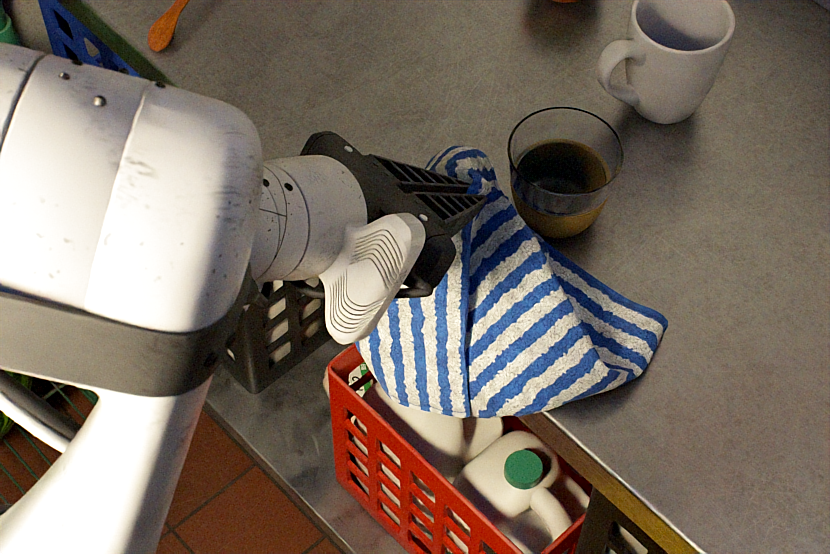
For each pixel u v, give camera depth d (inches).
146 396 14.73
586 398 40.12
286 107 46.48
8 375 18.76
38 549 16.48
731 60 48.00
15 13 71.32
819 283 42.58
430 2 49.46
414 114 46.37
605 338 40.91
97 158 14.16
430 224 34.05
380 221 31.35
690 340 41.32
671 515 38.01
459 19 48.98
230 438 78.20
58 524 16.28
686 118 46.42
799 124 46.33
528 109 46.56
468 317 40.70
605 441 39.31
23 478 76.59
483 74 47.46
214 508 75.69
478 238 40.13
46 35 73.89
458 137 45.81
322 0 49.45
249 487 76.45
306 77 47.28
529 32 48.66
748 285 42.50
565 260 42.73
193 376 15.05
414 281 33.05
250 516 75.44
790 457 39.09
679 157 45.43
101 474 15.62
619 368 39.82
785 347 41.21
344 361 61.73
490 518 59.82
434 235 33.73
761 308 42.01
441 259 33.75
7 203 13.91
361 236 31.66
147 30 48.47
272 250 30.07
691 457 39.05
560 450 40.41
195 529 74.96
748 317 41.82
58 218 13.98
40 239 13.97
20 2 71.09
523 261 39.57
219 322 15.07
